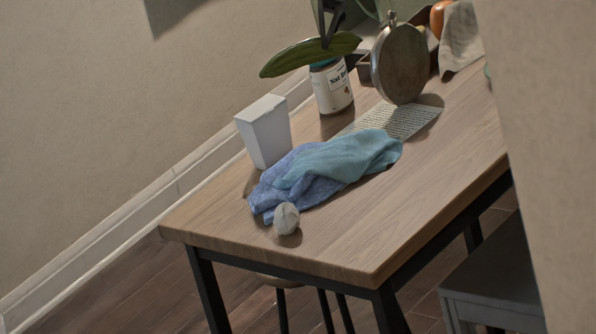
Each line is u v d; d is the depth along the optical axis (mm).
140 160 5549
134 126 5524
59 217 5353
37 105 5272
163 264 5287
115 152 5481
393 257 2813
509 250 3061
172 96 5619
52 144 5318
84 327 5110
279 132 3331
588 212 792
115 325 5036
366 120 3362
